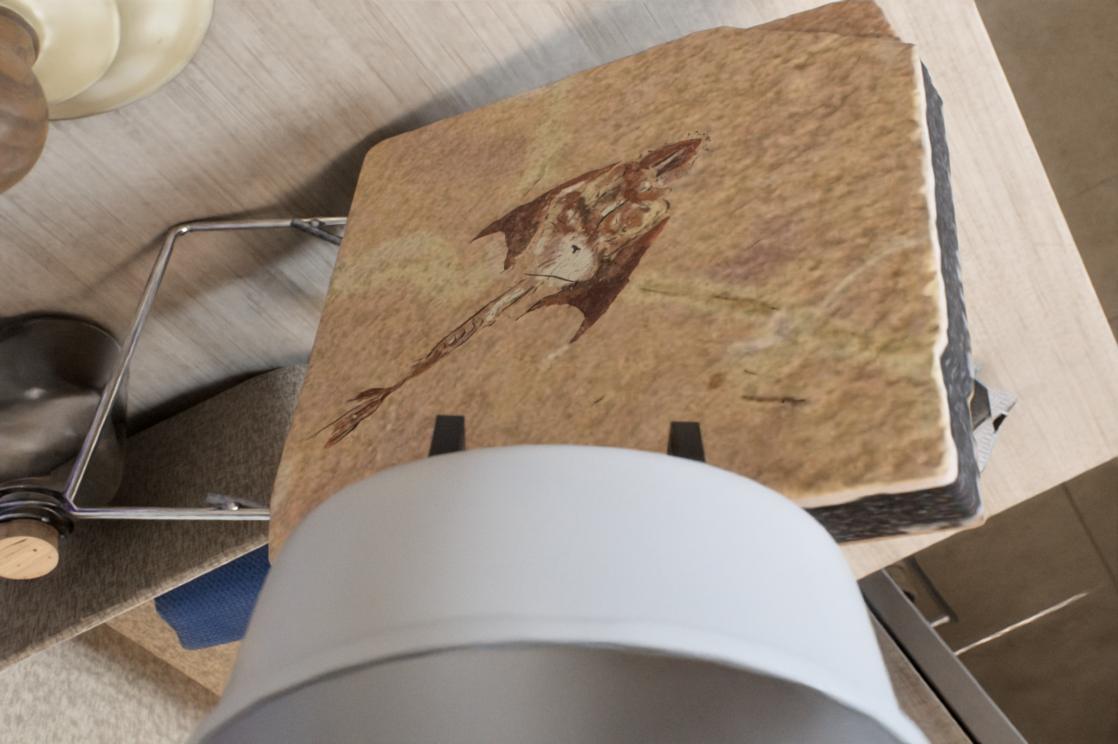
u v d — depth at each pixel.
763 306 0.230
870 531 0.212
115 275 0.343
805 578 0.141
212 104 0.319
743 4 0.336
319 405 0.273
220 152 0.328
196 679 0.437
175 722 0.409
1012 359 0.447
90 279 0.342
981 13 1.247
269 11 0.308
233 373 0.373
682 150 0.267
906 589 1.667
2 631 0.307
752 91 0.269
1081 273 0.428
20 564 0.276
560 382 0.242
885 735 0.108
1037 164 0.394
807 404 0.211
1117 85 1.342
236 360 0.370
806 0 0.340
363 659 0.106
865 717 0.108
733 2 0.335
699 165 0.262
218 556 0.294
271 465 0.315
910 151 0.236
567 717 0.096
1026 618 1.945
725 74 0.277
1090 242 1.477
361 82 0.325
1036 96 1.326
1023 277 0.423
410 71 0.326
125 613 0.414
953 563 1.812
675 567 0.133
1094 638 2.028
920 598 1.847
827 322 0.220
